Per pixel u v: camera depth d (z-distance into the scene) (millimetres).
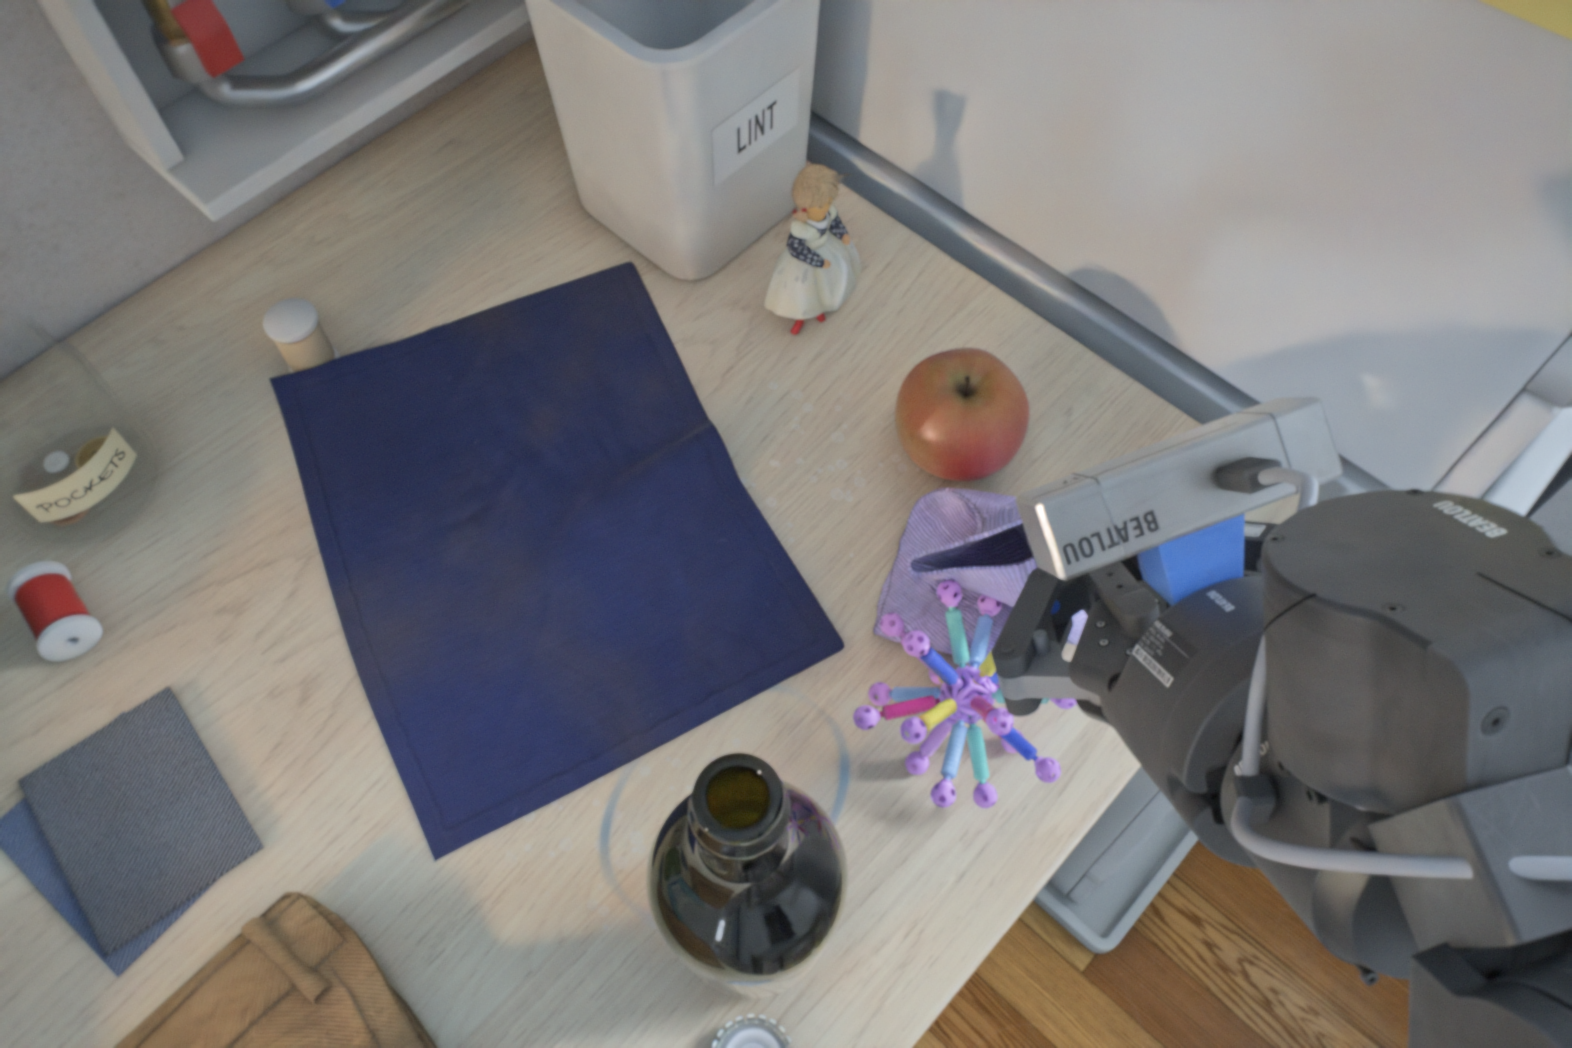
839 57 705
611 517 622
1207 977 1370
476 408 662
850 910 531
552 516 628
